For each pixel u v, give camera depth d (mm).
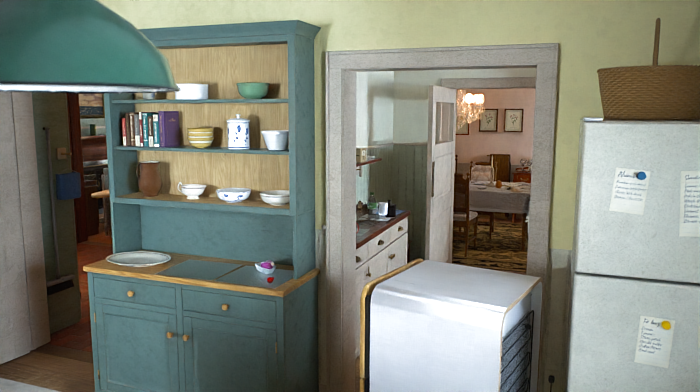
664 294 1928
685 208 1871
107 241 7820
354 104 3257
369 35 2999
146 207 3632
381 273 4359
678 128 1848
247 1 3222
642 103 2186
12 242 4039
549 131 2733
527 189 7447
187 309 3097
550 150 2733
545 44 2679
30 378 3829
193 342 3120
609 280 1985
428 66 2911
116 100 3341
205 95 3250
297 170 2982
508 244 7661
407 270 2402
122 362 3317
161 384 3235
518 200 7124
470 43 2824
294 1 3122
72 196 4577
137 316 3229
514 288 2162
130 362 3295
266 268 3148
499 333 1910
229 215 3420
